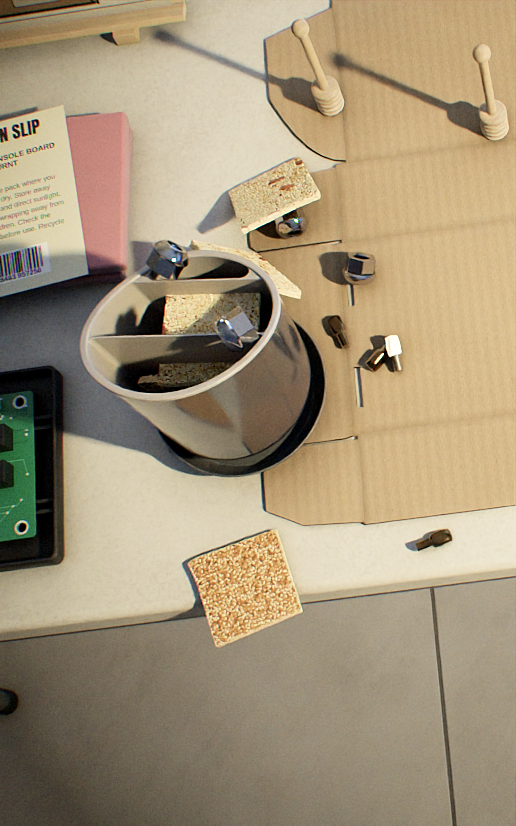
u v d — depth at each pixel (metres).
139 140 1.057
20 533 0.956
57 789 1.648
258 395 0.847
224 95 1.061
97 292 1.021
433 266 0.996
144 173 1.048
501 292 0.984
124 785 1.641
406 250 1.002
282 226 0.994
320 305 0.996
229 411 0.837
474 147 1.022
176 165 1.047
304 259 1.008
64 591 0.953
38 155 1.034
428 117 1.034
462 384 0.966
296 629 1.677
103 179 1.022
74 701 1.678
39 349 1.011
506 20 1.053
